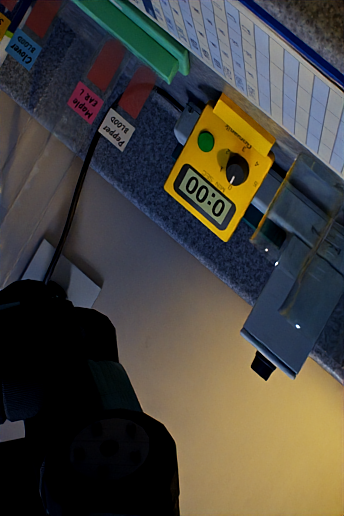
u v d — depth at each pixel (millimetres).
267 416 1170
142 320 1187
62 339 221
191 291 1185
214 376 1177
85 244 1197
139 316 1188
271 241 1005
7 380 217
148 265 1190
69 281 1191
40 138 1208
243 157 883
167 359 1183
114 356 237
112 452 201
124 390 225
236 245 1162
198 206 908
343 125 630
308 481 1163
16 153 1209
